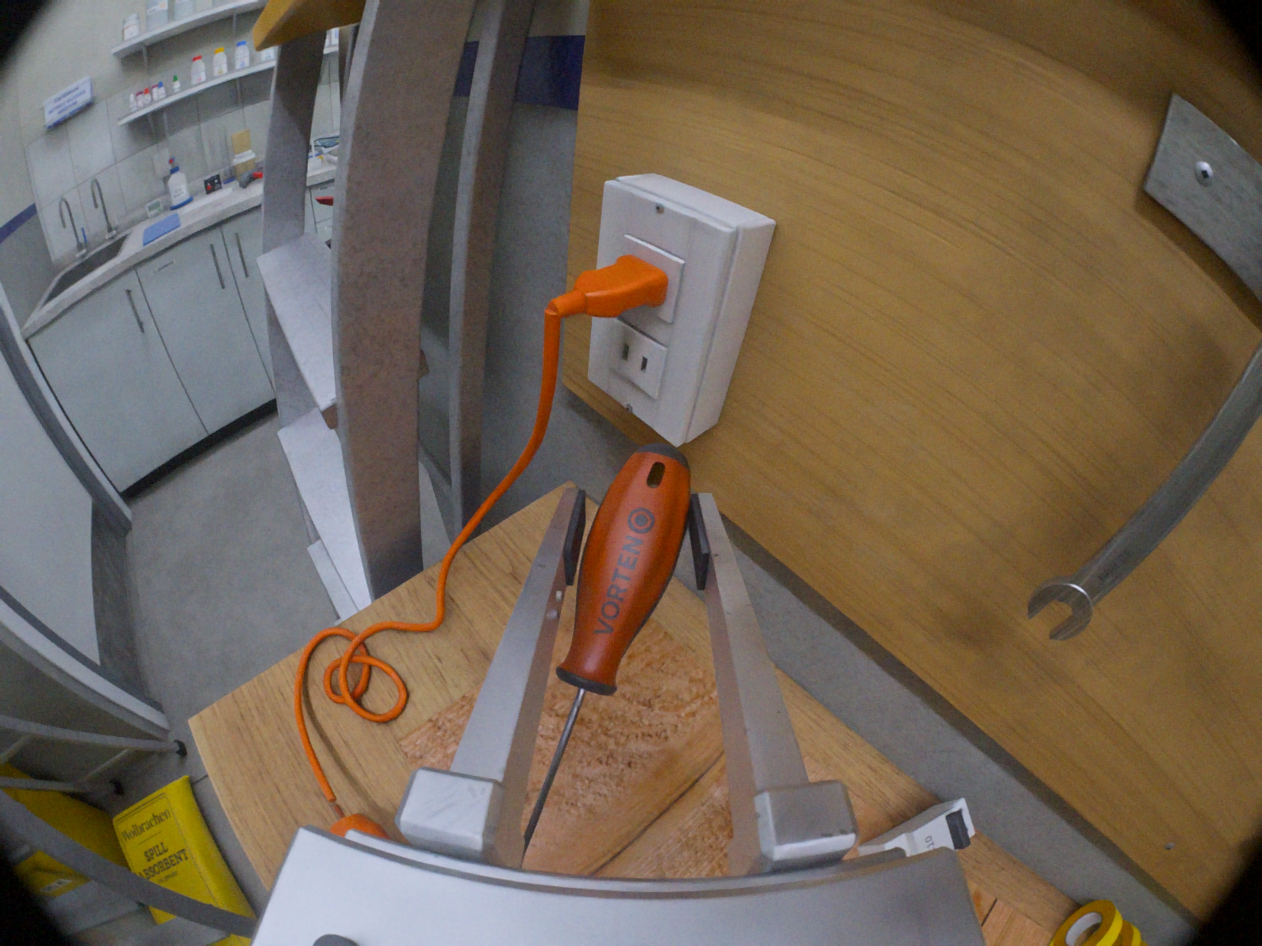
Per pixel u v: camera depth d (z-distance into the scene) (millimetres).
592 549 135
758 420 245
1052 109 80
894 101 120
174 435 1262
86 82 446
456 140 342
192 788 689
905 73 110
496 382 493
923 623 216
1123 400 104
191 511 1271
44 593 500
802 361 208
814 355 202
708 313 192
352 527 502
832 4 110
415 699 304
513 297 390
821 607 291
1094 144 75
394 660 321
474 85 225
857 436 204
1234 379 62
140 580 1037
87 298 743
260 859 184
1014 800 210
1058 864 179
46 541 582
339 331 236
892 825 259
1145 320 87
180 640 964
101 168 760
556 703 318
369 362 263
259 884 586
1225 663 73
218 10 659
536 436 241
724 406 258
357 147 177
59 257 777
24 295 561
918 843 211
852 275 170
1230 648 71
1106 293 96
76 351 780
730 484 283
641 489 137
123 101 668
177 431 1267
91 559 811
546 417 225
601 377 268
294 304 355
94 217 849
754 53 144
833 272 176
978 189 116
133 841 427
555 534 124
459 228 286
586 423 398
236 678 953
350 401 268
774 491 259
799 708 331
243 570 1181
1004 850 225
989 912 185
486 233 294
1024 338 128
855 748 307
